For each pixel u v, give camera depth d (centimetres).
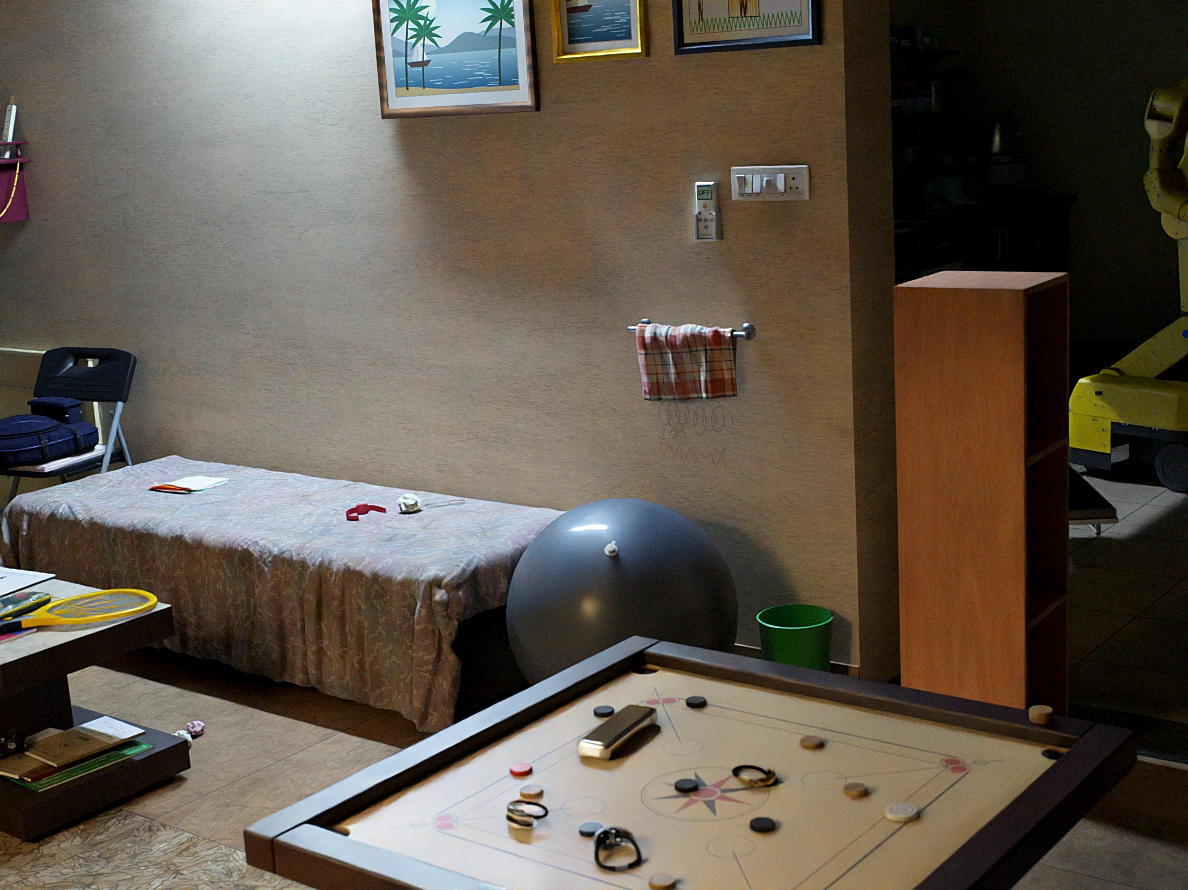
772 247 406.2
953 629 361.5
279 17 494.6
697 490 435.5
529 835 209.4
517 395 467.4
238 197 522.3
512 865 201.5
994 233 799.5
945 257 759.4
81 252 578.5
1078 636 454.0
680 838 206.0
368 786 221.9
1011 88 877.6
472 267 467.9
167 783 391.3
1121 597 484.6
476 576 413.7
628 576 379.9
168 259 550.0
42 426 536.7
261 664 448.9
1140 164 844.2
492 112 448.8
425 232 476.2
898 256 722.7
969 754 226.0
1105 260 865.6
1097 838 335.7
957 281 354.4
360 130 483.7
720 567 395.4
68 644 363.6
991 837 196.5
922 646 366.7
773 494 421.0
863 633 415.8
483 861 203.0
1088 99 853.7
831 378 403.6
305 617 431.4
